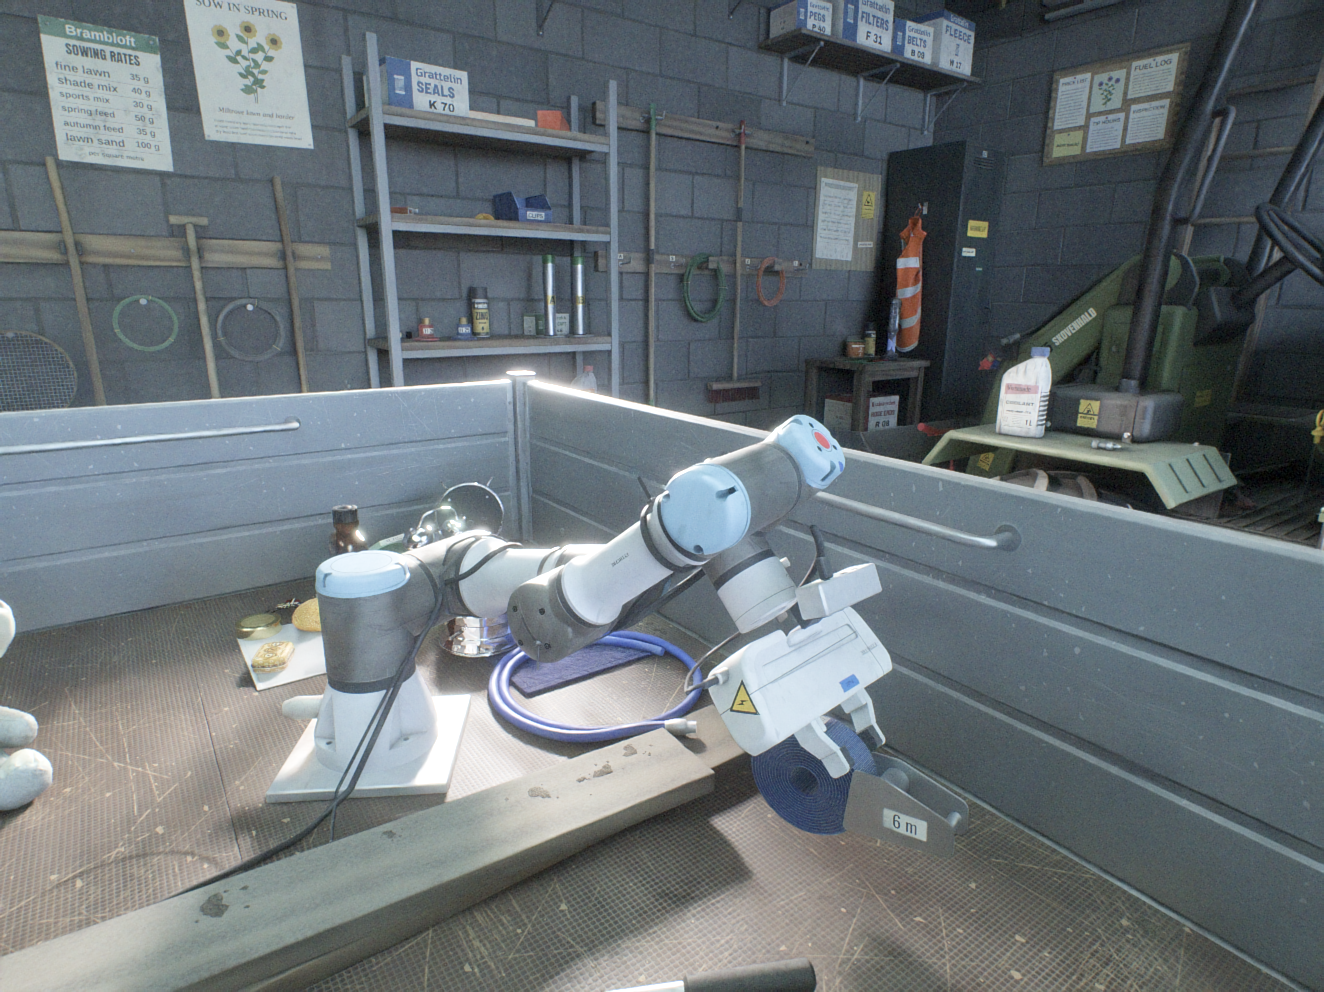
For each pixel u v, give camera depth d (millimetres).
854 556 852
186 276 2602
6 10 2213
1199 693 587
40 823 719
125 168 2446
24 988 500
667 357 3851
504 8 3026
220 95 2548
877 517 765
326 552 1342
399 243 2983
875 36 3837
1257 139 3396
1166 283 2056
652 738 787
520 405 1483
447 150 3013
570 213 3359
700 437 1048
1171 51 3598
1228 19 1699
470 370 3261
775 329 4242
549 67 3182
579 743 854
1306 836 543
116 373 2546
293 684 976
